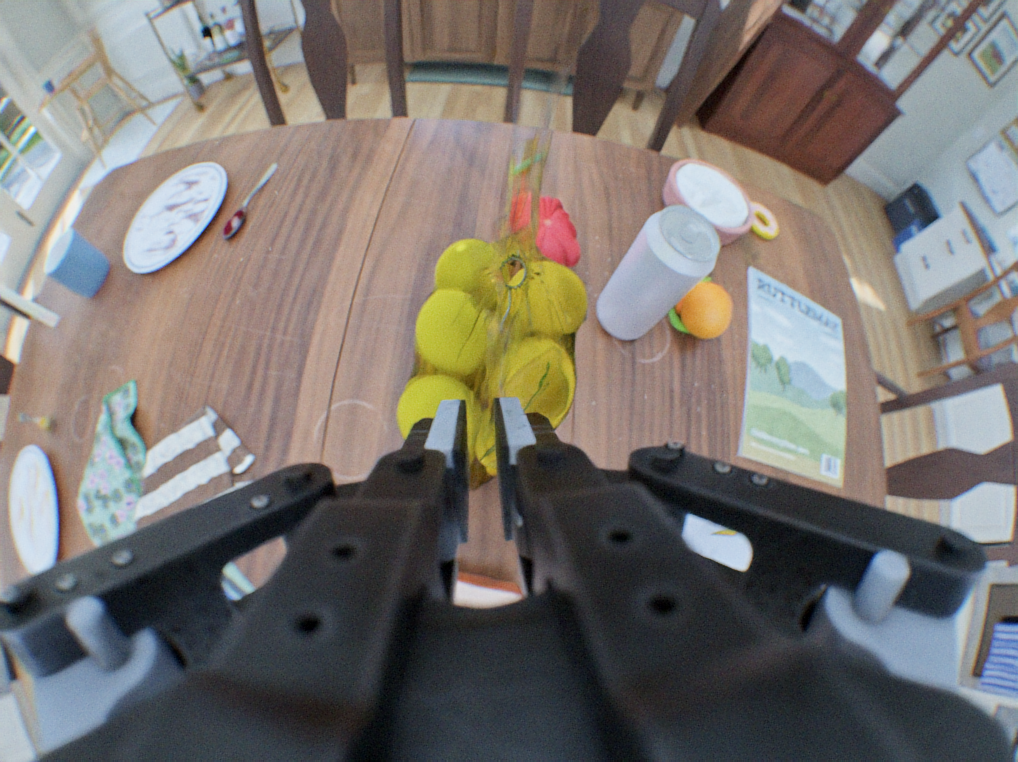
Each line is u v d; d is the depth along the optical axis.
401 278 0.386
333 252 0.387
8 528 0.202
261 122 1.408
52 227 1.117
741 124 1.544
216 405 0.327
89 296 0.326
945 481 0.435
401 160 0.434
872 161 1.732
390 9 0.475
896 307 1.573
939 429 1.357
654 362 0.391
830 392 0.408
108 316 0.331
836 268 0.486
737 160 1.654
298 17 1.285
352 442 0.336
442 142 0.450
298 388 0.343
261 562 0.293
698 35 0.479
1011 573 0.558
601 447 0.360
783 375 0.403
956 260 1.145
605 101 0.681
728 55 1.164
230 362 0.341
